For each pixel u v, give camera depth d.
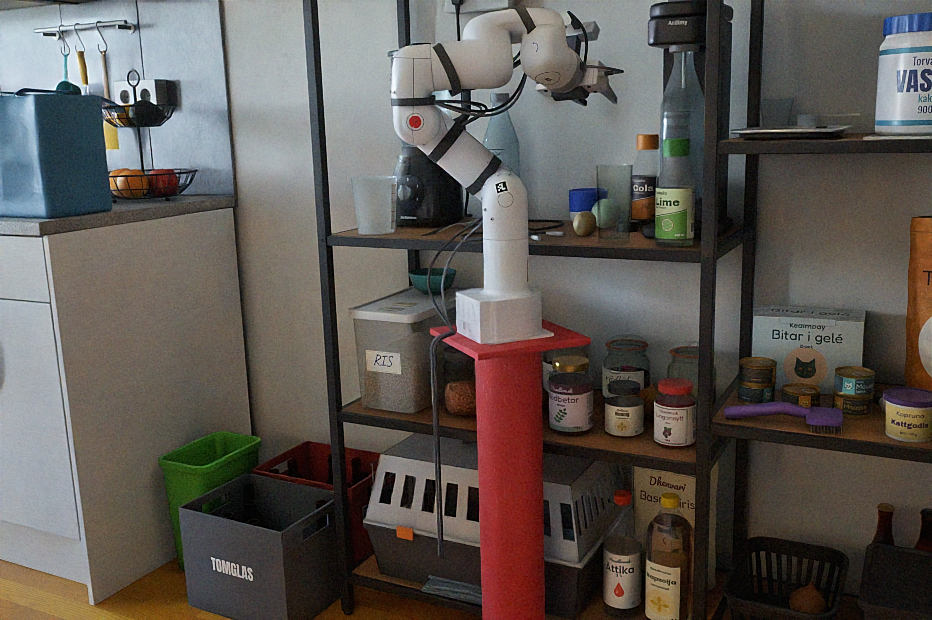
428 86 1.542
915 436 1.465
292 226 2.408
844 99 1.740
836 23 1.721
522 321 1.592
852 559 1.906
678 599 1.741
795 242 1.833
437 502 1.674
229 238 2.457
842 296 1.812
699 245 1.600
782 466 1.935
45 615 2.106
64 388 2.033
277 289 2.474
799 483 1.925
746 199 1.823
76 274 2.031
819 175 1.787
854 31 1.709
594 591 1.935
